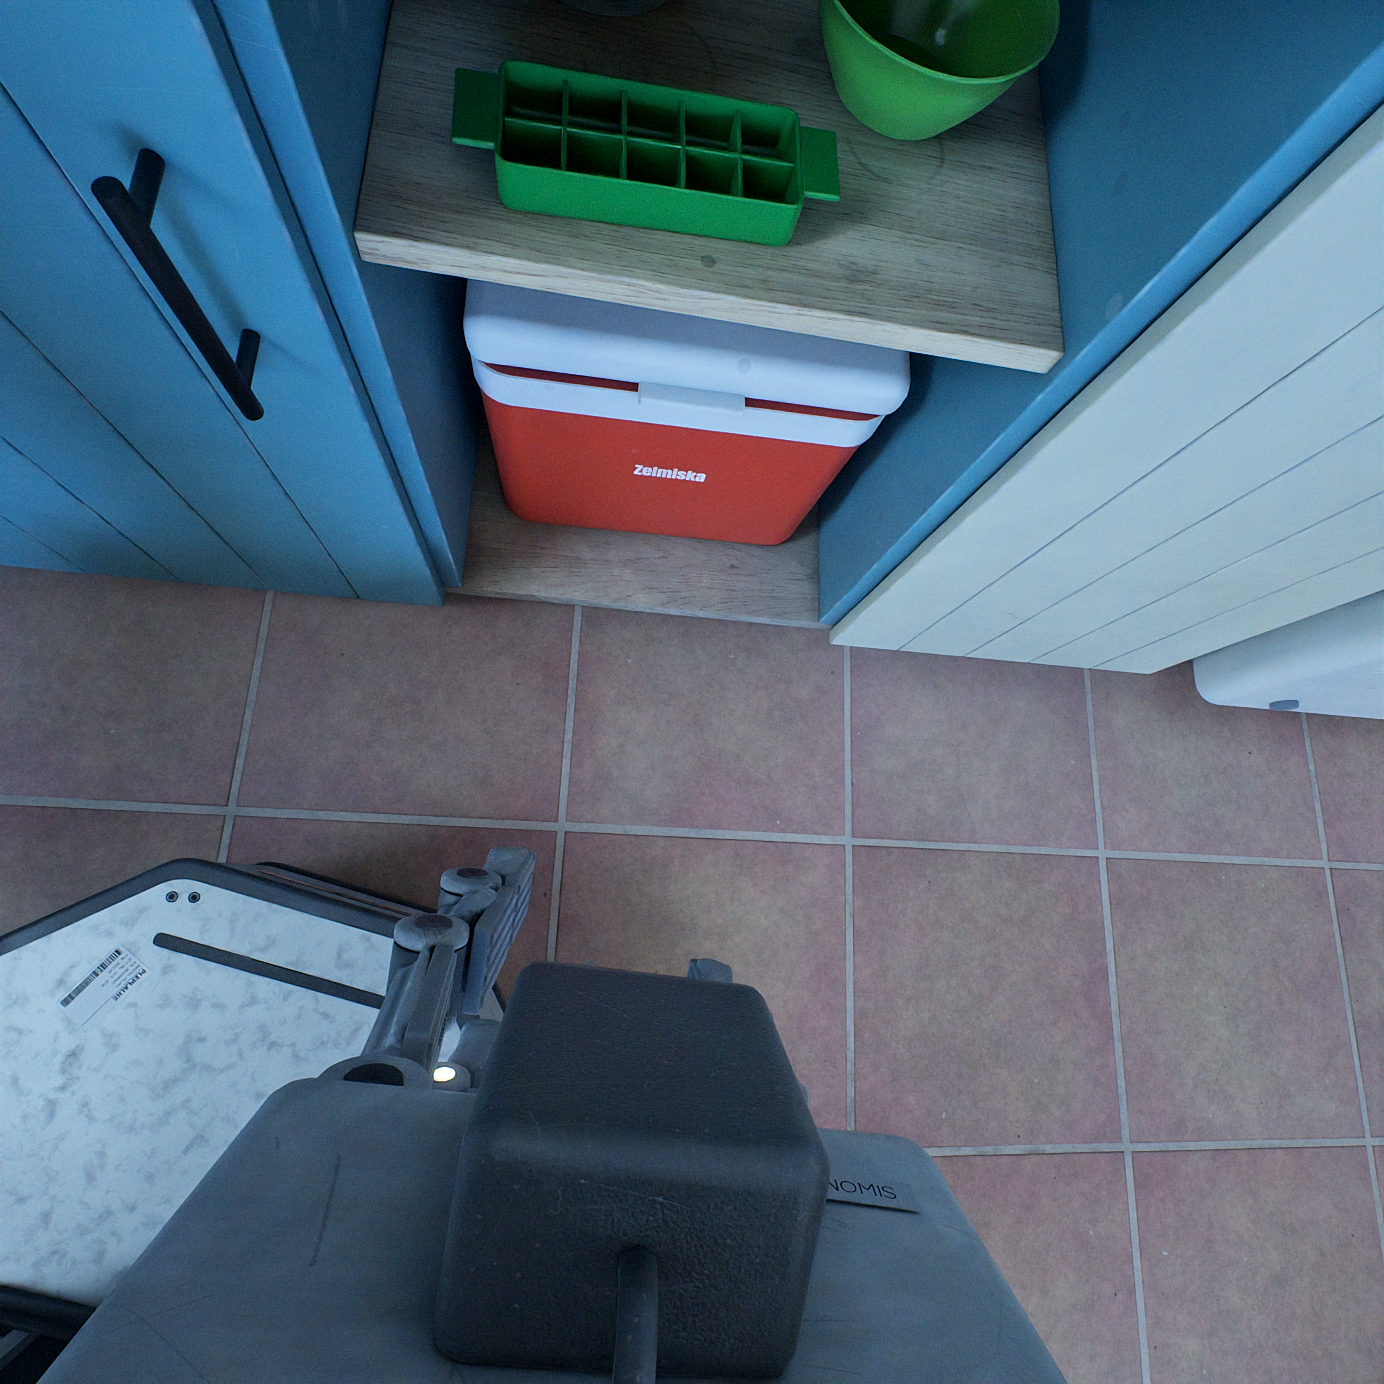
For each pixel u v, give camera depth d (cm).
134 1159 53.9
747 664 98.6
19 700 82.7
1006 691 104.5
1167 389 45.3
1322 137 32.3
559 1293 6.2
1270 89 33.6
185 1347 6.0
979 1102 91.1
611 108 43.3
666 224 43.0
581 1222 6.2
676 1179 6.2
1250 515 59.4
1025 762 102.5
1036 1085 92.8
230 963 57.6
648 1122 6.5
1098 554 67.0
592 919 88.1
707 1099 6.9
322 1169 8.1
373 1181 8.1
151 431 53.8
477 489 88.5
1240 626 82.7
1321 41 31.3
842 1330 7.2
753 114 43.7
